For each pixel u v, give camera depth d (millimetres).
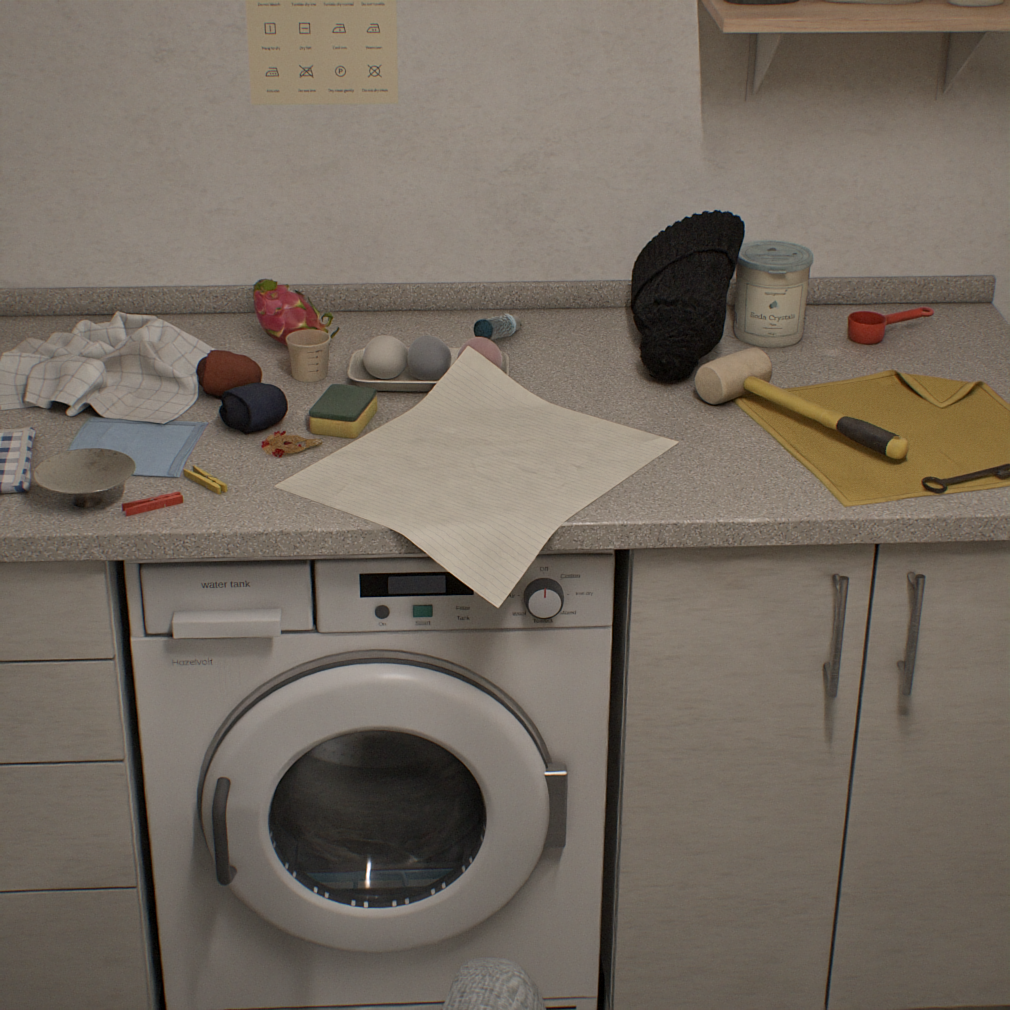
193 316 2802
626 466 2367
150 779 2416
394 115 2711
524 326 2779
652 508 2268
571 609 2336
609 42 2683
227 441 2422
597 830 2497
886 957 2601
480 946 2573
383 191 2761
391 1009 2617
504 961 1683
